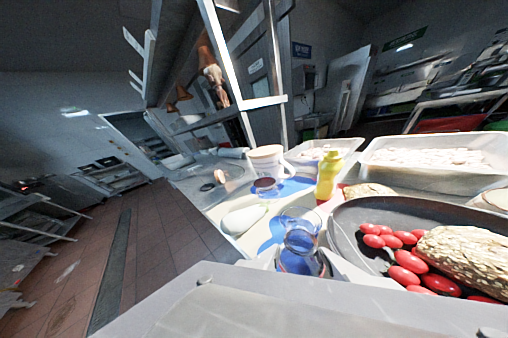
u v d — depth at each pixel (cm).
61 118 223.4
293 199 38.6
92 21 144.2
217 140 419.5
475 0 223.3
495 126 102.7
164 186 281.2
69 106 221.9
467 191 25.7
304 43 196.9
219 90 54.4
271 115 209.5
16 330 83.4
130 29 165.5
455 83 142.5
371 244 18.6
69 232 190.0
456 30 249.4
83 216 208.8
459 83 132.5
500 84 106.6
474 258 12.3
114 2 131.6
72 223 181.0
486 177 22.6
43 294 103.4
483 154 32.3
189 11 43.6
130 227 163.3
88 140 252.7
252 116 237.9
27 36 142.4
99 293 93.2
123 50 196.6
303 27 185.5
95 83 232.8
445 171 25.3
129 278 98.3
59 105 215.6
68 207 229.4
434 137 38.9
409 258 15.2
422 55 281.8
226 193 52.5
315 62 235.2
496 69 105.9
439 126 145.8
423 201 21.4
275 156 38.0
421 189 30.5
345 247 19.5
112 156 261.7
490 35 234.5
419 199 21.6
